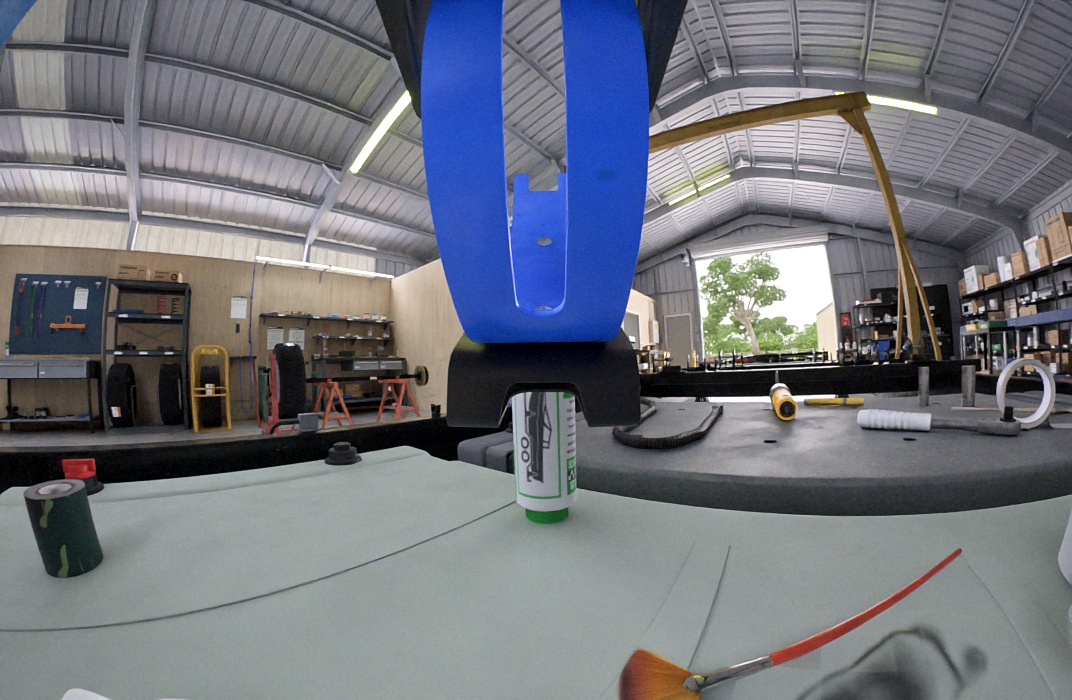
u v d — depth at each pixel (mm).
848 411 475
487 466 484
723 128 2909
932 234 4241
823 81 2484
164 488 200
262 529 183
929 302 4633
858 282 6181
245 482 270
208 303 3396
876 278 5847
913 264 1731
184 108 1818
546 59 3045
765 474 265
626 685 82
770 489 252
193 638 67
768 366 1843
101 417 1995
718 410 593
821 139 3804
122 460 210
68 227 1540
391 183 4388
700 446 399
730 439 415
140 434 2129
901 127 2410
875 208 4847
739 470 289
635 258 56
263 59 1898
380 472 368
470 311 68
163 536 129
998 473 104
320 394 3377
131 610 58
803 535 160
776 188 6079
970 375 286
